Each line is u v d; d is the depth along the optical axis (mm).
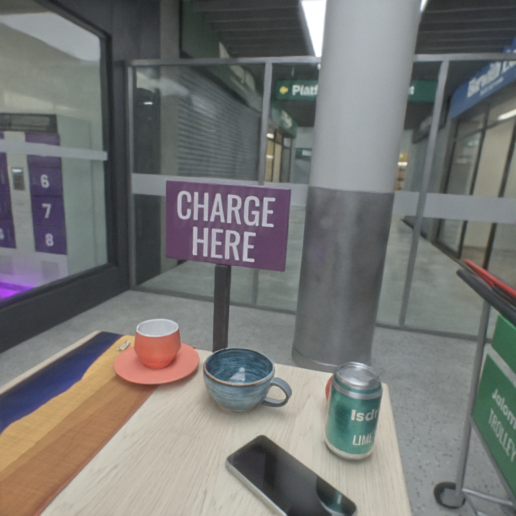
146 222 4036
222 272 616
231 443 478
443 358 2744
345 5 1926
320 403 575
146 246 4096
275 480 412
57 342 2627
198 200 605
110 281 3517
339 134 2055
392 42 1903
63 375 605
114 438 474
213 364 586
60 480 404
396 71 1952
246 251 603
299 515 372
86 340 734
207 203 602
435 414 2064
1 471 410
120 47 3253
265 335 2963
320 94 2152
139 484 407
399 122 2066
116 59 3219
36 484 397
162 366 617
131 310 3306
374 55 1912
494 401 1151
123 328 2926
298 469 429
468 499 1366
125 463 435
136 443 467
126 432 486
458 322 3497
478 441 1866
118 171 3438
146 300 3581
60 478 407
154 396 567
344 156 2063
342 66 1984
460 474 1393
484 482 1610
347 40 1945
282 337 2945
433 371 2543
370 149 2027
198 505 386
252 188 577
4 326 2431
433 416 2045
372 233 2152
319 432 509
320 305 2299
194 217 613
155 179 4115
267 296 3924
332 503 388
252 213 586
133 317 3154
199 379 622
